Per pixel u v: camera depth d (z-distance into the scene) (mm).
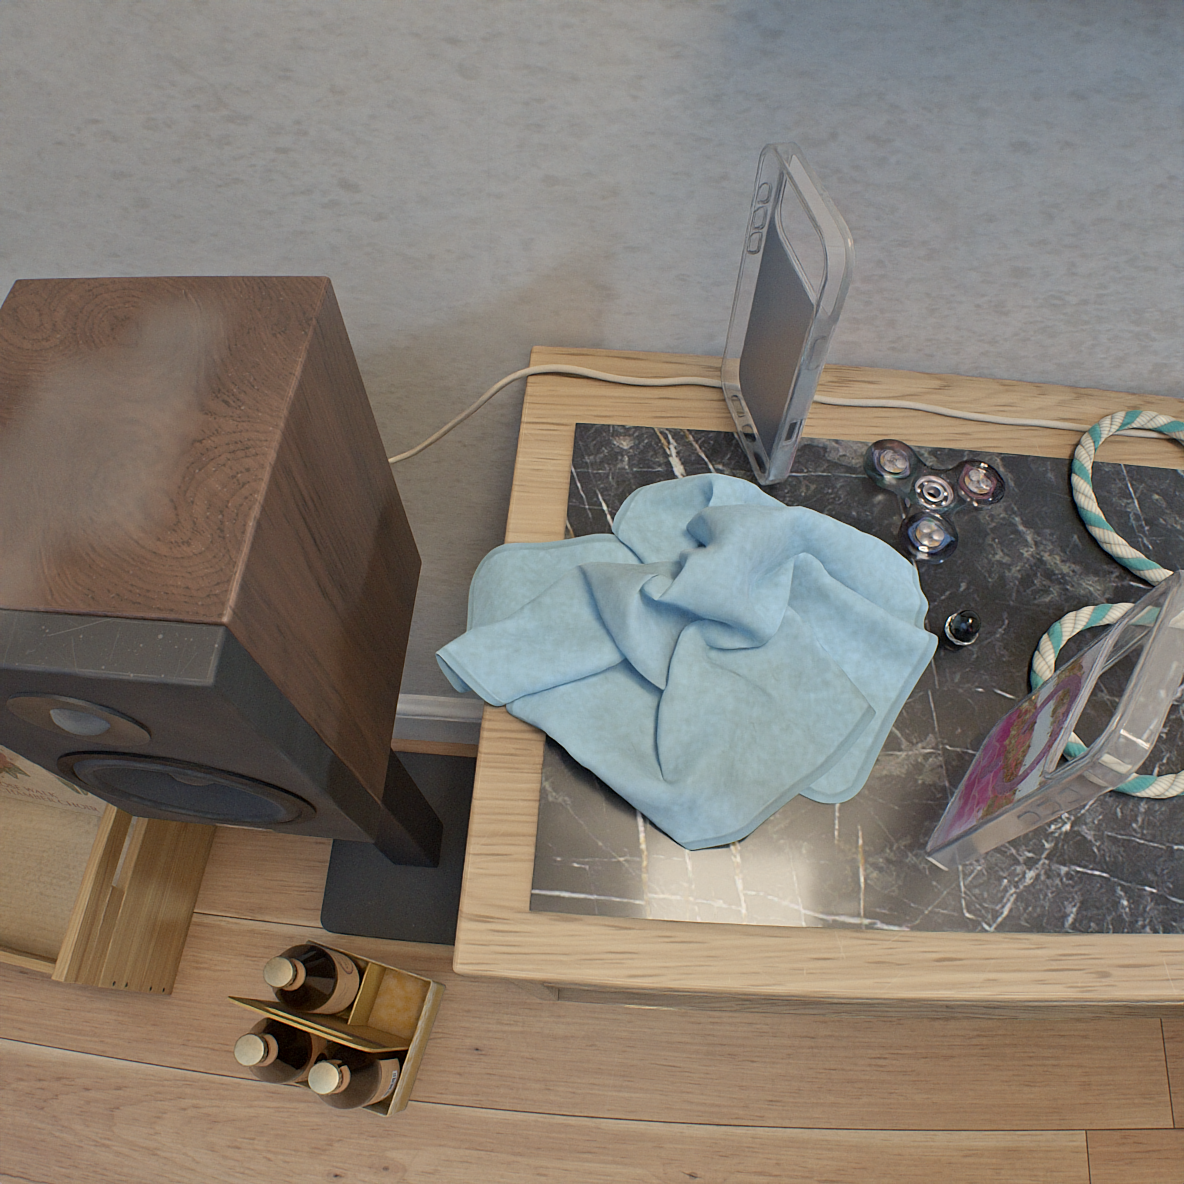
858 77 365
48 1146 987
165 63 375
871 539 435
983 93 364
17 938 1091
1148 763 408
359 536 504
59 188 441
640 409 507
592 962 374
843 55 356
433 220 457
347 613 490
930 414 507
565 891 384
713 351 534
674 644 426
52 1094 1015
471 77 380
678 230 453
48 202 449
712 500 441
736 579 397
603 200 439
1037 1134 997
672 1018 1070
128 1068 1033
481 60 372
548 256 475
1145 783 392
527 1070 1042
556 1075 1040
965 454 490
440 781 1188
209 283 416
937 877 385
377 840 990
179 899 1080
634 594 401
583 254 472
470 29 358
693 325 515
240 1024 1061
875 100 374
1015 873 385
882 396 513
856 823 397
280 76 381
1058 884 383
